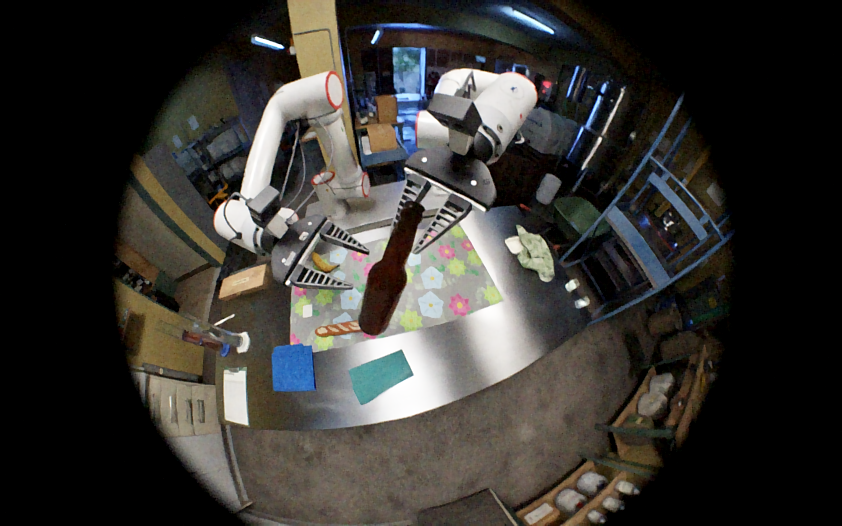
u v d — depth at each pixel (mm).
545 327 571
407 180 224
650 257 535
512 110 167
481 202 193
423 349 534
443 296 633
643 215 1128
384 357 512
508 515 376
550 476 657
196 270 1450
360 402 429
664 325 1010
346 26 1465
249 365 435
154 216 594
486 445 893
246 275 594
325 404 416
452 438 936
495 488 675
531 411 1010
